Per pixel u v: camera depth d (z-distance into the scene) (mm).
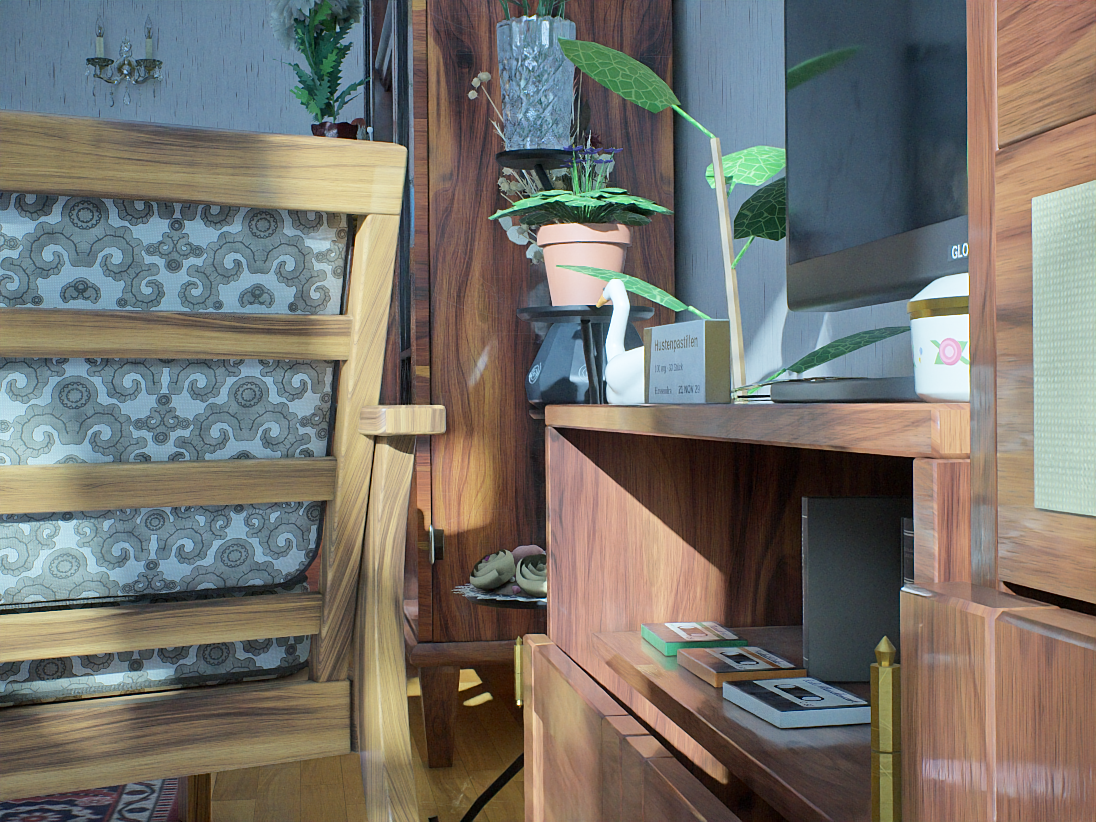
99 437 1452
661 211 1782
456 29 2471
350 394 1546
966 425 495
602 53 1485
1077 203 349
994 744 352
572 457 1268
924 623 387
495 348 2482
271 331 1493
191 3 5790
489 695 3092
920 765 391
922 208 991
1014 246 382
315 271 1520
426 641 2485
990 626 352
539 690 1192
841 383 921
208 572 1549
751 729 890
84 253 1400
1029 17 373
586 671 1271
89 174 1351
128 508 1472
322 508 1604
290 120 5850
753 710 931
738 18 2286
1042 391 366
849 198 1123
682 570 1284
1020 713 336
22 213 1363
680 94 2638
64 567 1470
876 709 403
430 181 2465
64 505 1438
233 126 5816
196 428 1499
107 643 1500
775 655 1082
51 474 1423
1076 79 350
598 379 1964
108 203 1399
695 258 2549
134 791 2323
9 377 1395
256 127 5830
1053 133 361
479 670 3383
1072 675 314
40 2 5702
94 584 1492
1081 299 347
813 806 722
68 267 1396
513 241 2244
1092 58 343
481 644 2471
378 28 3823
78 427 1440
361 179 1482
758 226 1489
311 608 1605
